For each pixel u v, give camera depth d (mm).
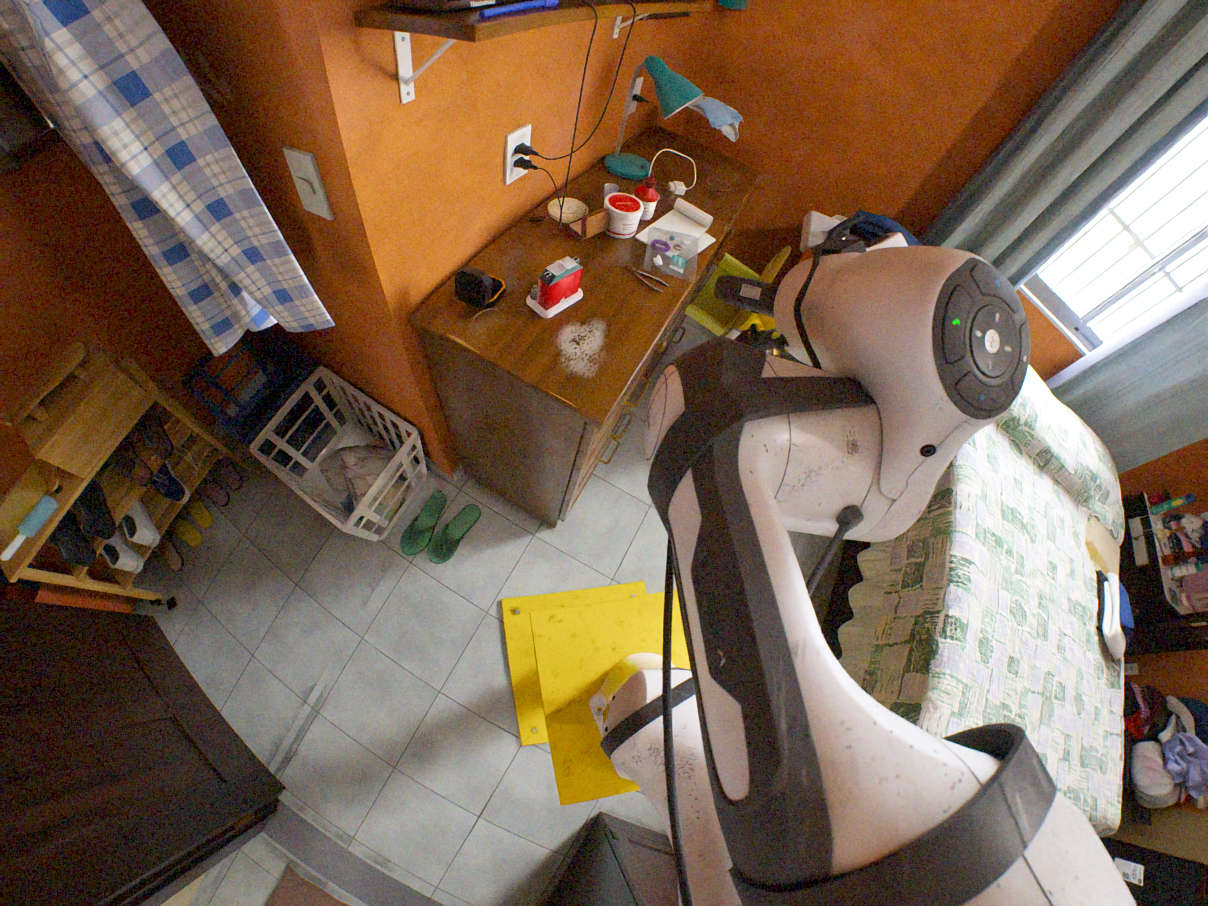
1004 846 56
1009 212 1092
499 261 826
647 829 1079
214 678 981
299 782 923
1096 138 702
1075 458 1212
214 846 565
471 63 480
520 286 805
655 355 1318
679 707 303
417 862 901
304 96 344
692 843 224
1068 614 984
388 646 1204
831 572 1633
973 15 732
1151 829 867
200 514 1185
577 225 904
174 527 1132
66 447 578
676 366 211
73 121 191
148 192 268
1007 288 130
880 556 1276
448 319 739
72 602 714
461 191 677
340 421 1492
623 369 764
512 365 723
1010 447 1252
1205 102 469
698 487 170
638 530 1558
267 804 816
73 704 488
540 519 1492
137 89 200
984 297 129
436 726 1128
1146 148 625
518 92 620
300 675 1083
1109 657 943
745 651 118
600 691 615
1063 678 867
